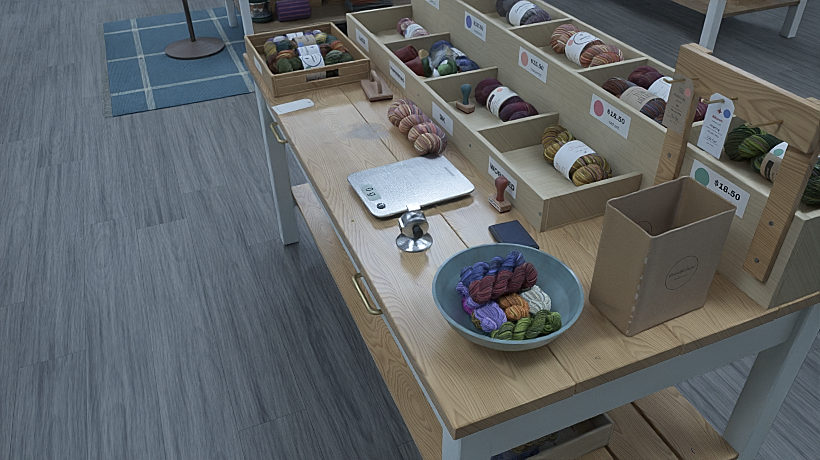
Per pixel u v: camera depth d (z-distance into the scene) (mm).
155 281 2144
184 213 2461
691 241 908
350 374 1809
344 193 1308
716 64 954
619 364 933
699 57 981
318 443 1629
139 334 1947
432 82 1575
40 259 2247
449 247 1160
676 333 981
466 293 976
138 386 1786
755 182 1105
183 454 1610
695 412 1446
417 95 1593
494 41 1611
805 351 1193
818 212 928
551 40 1568
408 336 984
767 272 984
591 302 1032
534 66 1467
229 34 4027
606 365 932
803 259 973
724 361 1115
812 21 4074
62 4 4590
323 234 2004
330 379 1796
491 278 946
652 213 996
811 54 3638
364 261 1131
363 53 1757
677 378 1081
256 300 2061
